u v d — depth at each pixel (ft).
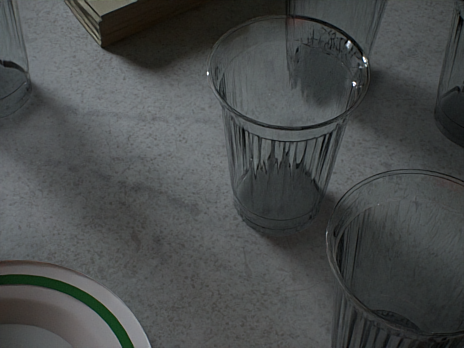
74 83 2.056
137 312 1.631
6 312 1.594
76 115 1.984
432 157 1.899
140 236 1.751
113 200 1.815
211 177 1.858
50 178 1.855
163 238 1.748
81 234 1.754
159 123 1.967
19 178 1.855
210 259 1.714
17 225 1.769
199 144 1.924
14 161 1.888
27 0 2.270
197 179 1.854
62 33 2.180
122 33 2.152
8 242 1.740
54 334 1.578
